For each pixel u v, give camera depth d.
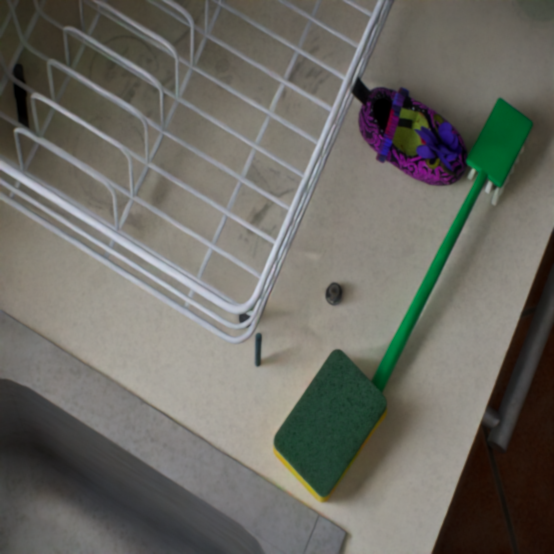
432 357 1.386
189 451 1.352
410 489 1.354
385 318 1.394
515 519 2.273
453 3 1.476
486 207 1.424
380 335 1.390
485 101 1.451
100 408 1.360
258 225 1.413
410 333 1.373
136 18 1.463
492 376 1.383
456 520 2.271
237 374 1.377
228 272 1.401
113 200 1.333
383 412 1.337
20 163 1.382
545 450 2.301
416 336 1.390
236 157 1.430
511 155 1.407
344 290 1.400
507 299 1.402
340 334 1.389
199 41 1.459
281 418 1.367
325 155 1.406
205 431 1.363
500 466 2.293
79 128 1.433
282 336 1.387
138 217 1.412
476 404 1.376
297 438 1.330
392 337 1.389
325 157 1.406
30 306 1.387
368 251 1.410
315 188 1.424
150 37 1.458
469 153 1.409
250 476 1.348
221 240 1.408
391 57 1.460
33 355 1.371
